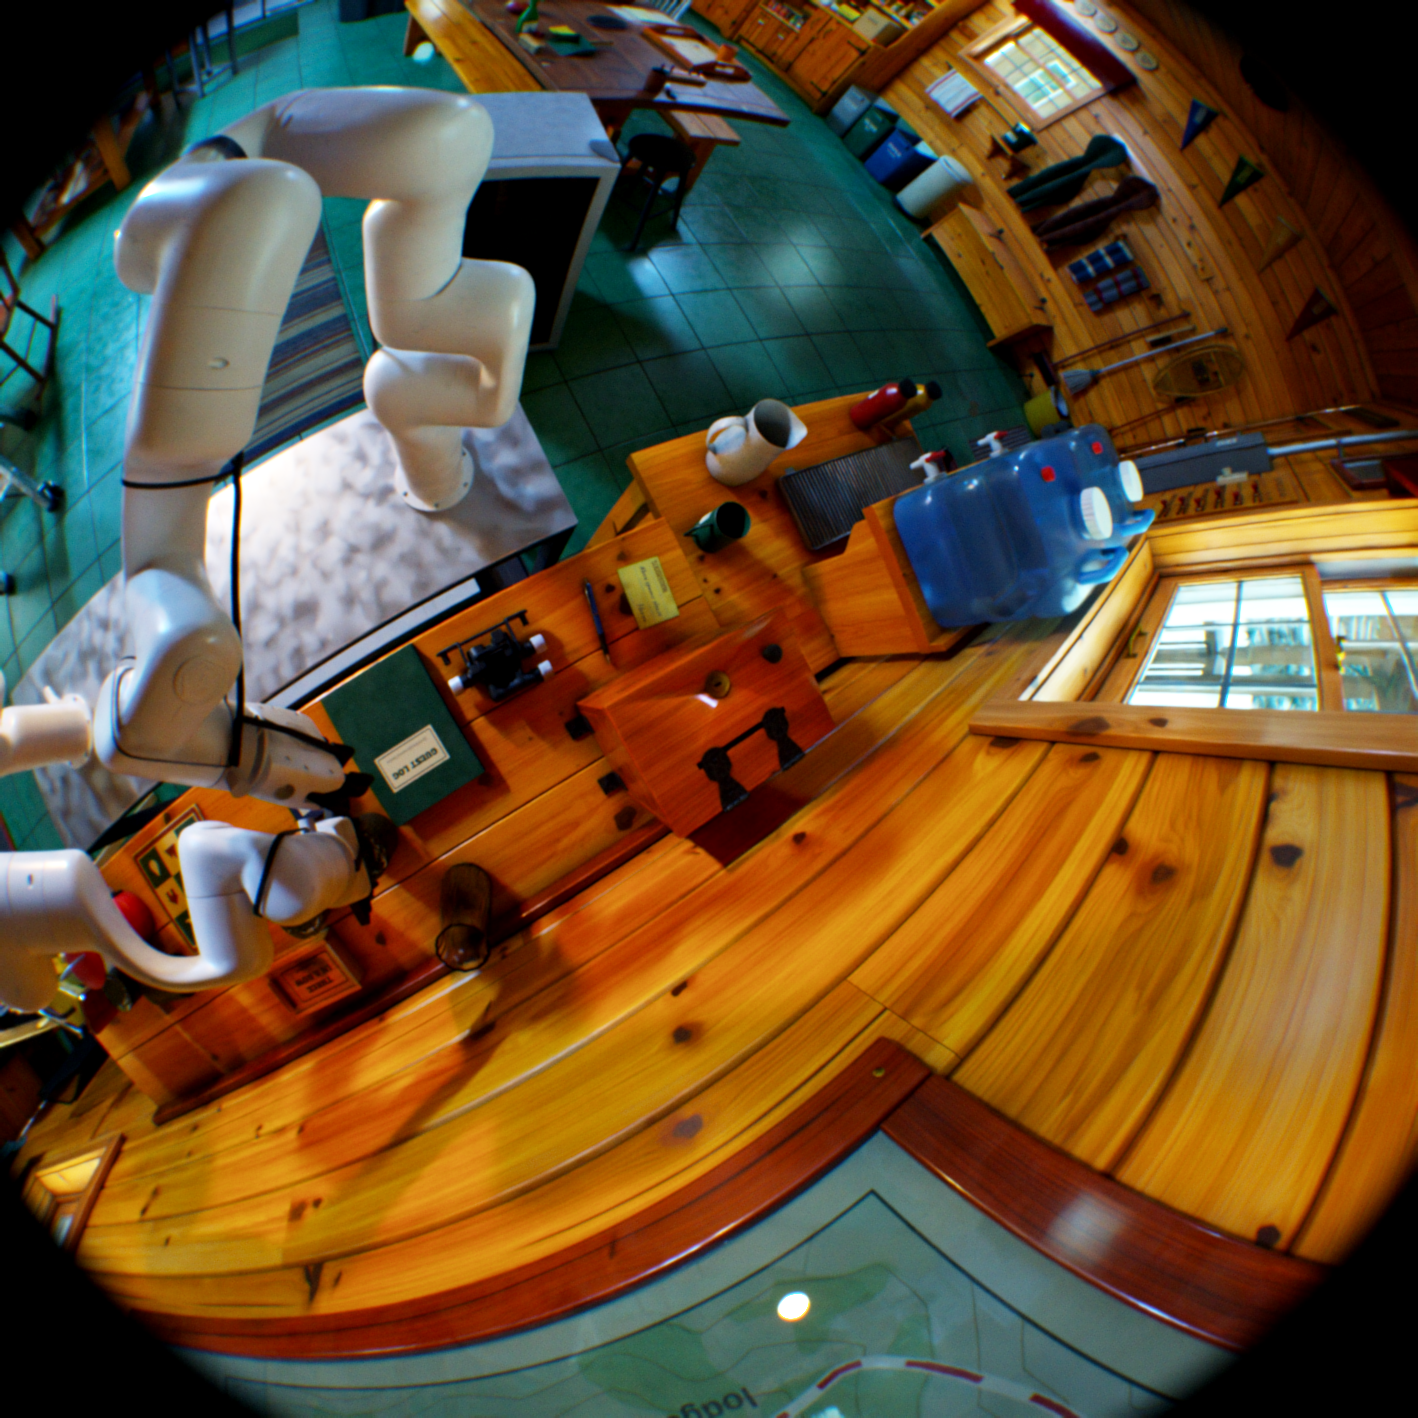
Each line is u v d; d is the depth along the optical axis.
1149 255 1.424
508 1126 0.314
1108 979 0.223
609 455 1.590
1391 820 0.113
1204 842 0.252
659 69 0.709
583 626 0.740
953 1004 0.281
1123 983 0.213
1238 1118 0.088
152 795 0.911
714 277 1.731
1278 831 0.202
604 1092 0.330
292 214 0.097
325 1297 0.108
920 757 0.613
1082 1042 0.198
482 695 0.678
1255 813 0.231
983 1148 0.163
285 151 0.087
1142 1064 0.159
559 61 0.641
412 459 0.495
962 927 0.340
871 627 0.980
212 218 0.066
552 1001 0.476
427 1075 0.405
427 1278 0.156
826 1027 0.316
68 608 0.709
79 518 0.693
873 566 0.886
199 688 0.198
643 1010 0.415
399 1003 0.572
